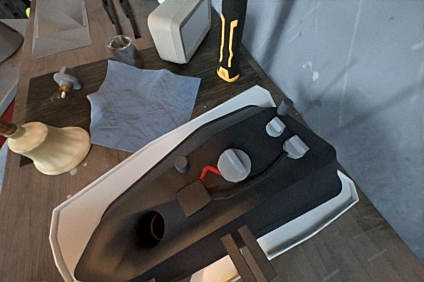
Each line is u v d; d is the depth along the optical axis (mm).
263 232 159
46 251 183
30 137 184
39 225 194
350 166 228
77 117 264
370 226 199
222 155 138
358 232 196
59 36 363
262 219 145
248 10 306
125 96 276
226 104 224
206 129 194
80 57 334
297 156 142
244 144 153
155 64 325
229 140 154
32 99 280
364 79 171
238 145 152
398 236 195
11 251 182
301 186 146
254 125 164
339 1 166
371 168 201
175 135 201
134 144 244
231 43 233
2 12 1443
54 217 137
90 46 351
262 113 172
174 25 250
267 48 297
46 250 183
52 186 215
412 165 161
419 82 135
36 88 291
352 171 228
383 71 154
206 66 325
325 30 190
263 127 163
